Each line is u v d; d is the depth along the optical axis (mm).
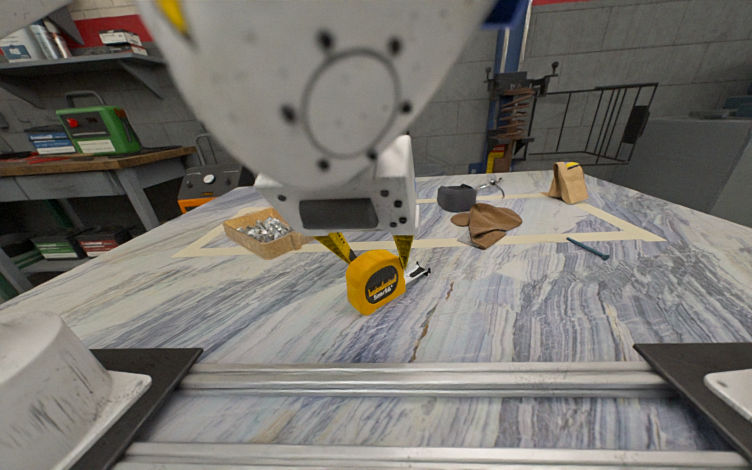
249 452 176
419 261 421
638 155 1639
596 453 163
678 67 1539
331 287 373
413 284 367
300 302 347
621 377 206
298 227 225
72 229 1786
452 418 206
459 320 299
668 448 179
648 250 406
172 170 1687
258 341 290
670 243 421
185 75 60
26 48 1440
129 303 370
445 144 1779
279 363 262
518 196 678
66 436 170
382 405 218
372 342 279
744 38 1468
